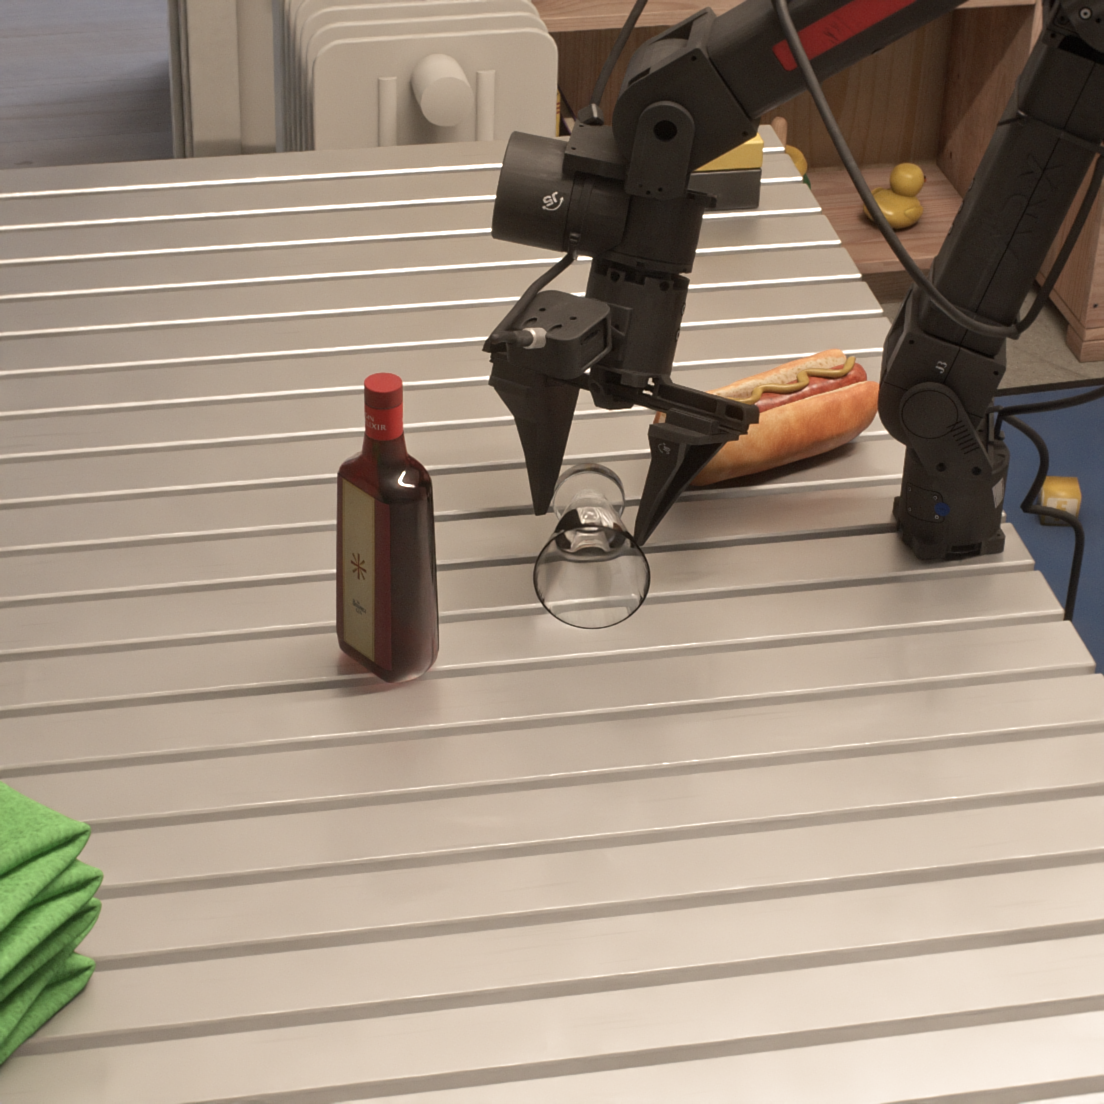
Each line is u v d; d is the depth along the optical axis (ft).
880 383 5.082
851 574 5.180
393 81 8.510
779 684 4.881
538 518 5.311
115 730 4.713
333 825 4.517
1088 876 4.462
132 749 4.670
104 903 4.338
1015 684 4.901
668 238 4.958
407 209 6.403
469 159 6.637
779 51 4.725
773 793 4.621
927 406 5.010
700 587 5.129
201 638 4.961
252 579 5.116
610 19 10.131
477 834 4.509
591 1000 4.185
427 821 4.533
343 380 5.732
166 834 4.485
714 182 6.396
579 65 11.131
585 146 4.941
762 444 5.373
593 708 4.806
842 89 11.460
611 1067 4.102
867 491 5.428
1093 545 9.784
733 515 5.340
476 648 4.946
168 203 6.395
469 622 5.013
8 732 4.699
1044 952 4.305
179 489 5.370
